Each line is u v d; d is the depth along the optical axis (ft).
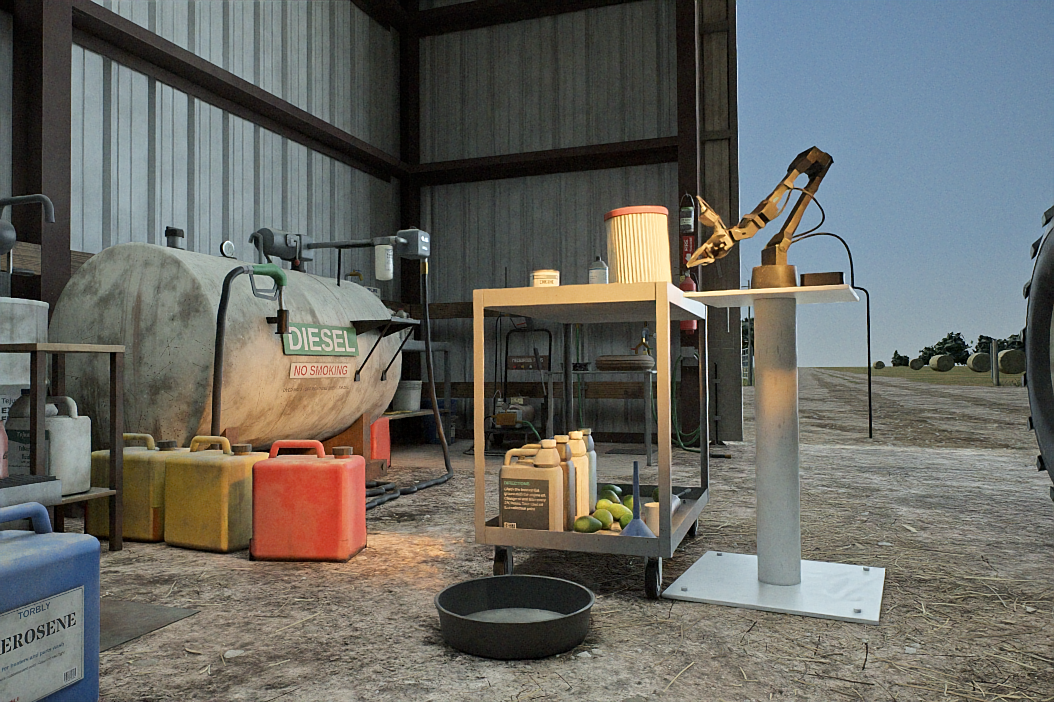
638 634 5.961
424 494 12.665
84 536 4.644
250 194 17.118
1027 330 10.605
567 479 7.644
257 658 5.530
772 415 7.172
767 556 7.183
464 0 23.020
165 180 14.819
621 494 9.832
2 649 4.012
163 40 13.977
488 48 22.776
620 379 21.184
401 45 23.685
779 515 7.131
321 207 19.694
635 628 6.099
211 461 8.764
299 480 8.285
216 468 8.706
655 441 20.805
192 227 15.499
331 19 20.342
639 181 21.115
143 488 9.271
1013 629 6.003
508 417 19.195
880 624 6.145
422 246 14.057
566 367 10.124
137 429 10.493
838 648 5.630
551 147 21.997
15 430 8.429
